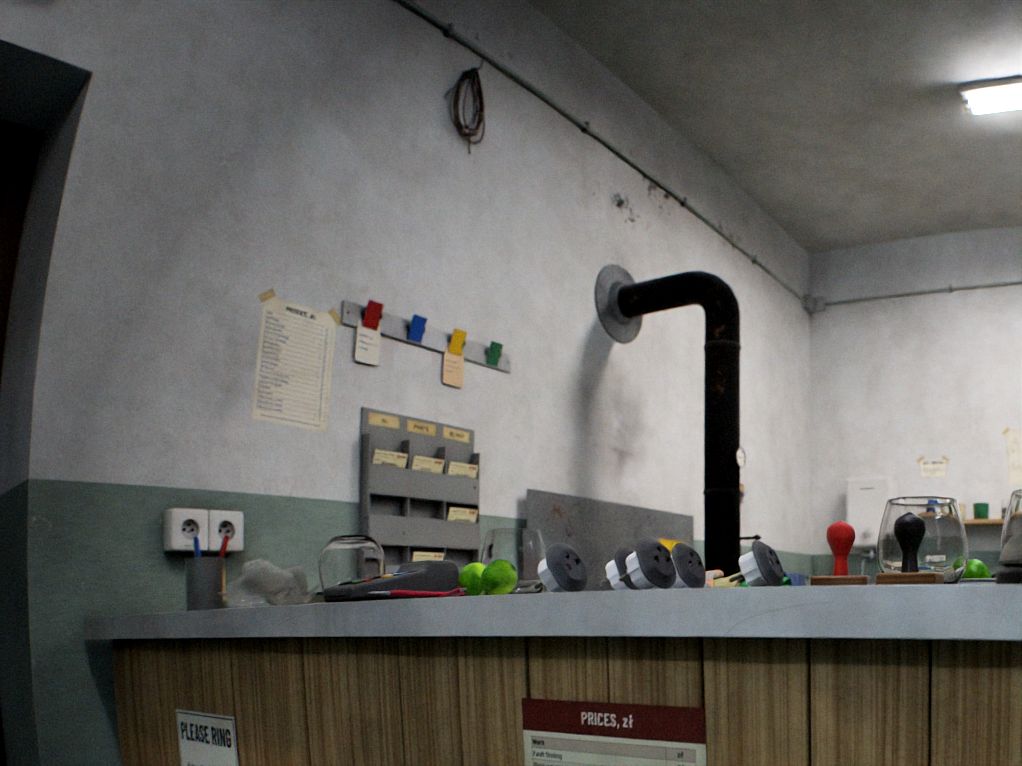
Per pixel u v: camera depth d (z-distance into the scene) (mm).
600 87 2463
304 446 1610
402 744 854
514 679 775
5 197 1035
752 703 678
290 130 1419
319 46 1426
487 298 2111
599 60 2425
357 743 885
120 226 1110
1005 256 3919
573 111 2349
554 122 2270
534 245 2268
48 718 1096
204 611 934
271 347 1492
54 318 1029
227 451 1427
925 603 563
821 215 3830
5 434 1103
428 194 1847
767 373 3885
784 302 4042
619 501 2798
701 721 693
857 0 2147
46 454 1060
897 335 4187
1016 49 2372
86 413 1123
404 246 1803
